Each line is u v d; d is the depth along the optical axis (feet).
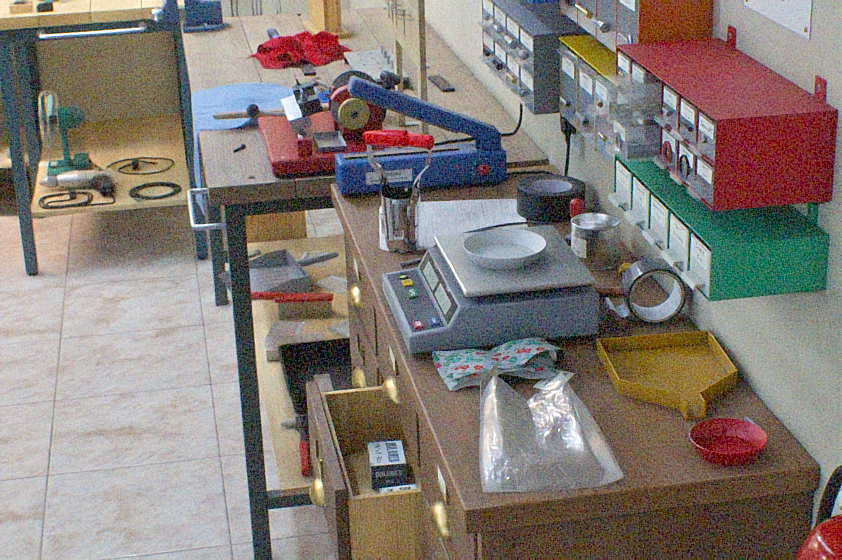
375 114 10.294
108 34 15.901
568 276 7.452
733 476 6.221
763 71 6.360
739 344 7.077
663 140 6.355
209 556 11.271
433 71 12.608
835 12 5.731
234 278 10.269
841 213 5.853
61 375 14.286
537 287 7.368
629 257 8.540
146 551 11.360
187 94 16.269
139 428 13.229
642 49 6.782
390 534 7.772
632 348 7.371
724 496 6.242
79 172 17.099
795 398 6.477
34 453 12.856
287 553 11.278
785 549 6.446
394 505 7.714
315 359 12.876
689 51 6.722
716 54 6.657
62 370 14.389
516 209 9.289
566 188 9.312
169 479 12.372
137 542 11.482
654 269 7.550
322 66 12.887
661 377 7.076
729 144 5.760
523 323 7.403
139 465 12.607
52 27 15.769
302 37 13.294
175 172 17.639
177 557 11.270
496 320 7.371
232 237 10.160
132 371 14.322
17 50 17.708
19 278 16.645
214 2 14.351
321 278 14.702
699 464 6.320
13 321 15.529
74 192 16.776
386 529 7.757
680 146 6.151
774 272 5.996
